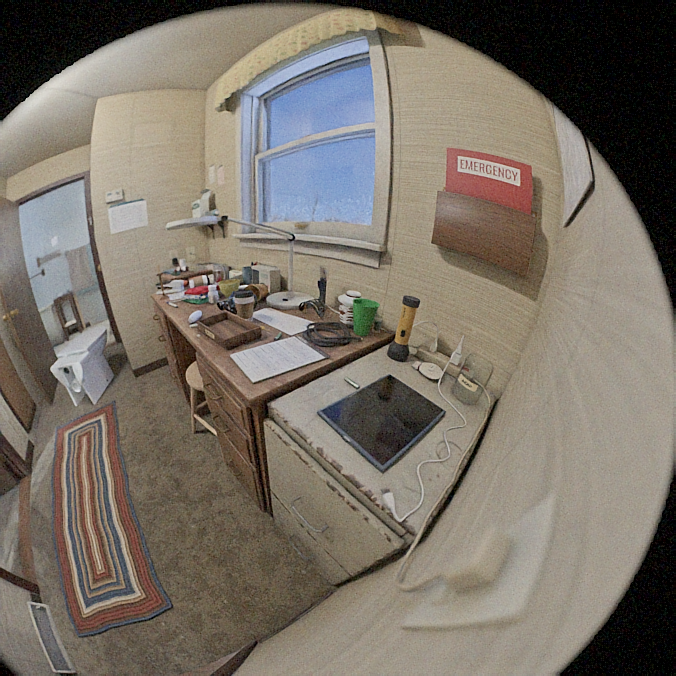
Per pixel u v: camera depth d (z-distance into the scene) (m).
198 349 0.656
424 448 0.397
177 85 0.508
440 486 0.331
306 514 0.539
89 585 0.571
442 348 0.640
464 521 0.187
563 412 0.095
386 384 0.535
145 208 1.149
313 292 0.996
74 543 0.708
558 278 0.202
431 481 0.341
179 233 1.419
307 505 0.506
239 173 0.954
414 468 0.364
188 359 1.201
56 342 2.445
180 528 0.897
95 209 0.922
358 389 0.535
